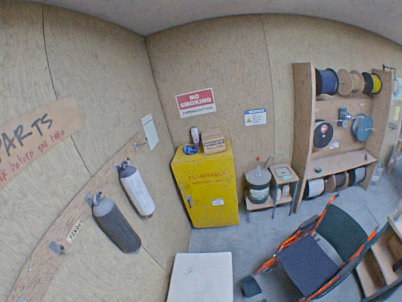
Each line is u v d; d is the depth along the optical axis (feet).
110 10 1.995
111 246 2.043
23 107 0.969
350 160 5.058
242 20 3.852
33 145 1.112
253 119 5.426
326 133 4.757
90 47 2.015
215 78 4.884
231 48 4.359
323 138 4.864
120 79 3.020
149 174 3.910
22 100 0.944
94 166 2.115
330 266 2.473
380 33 2.401
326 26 3.360
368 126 4.309
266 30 3.916
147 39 4.341
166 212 4.503
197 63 4.687
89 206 1.783
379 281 1.426
